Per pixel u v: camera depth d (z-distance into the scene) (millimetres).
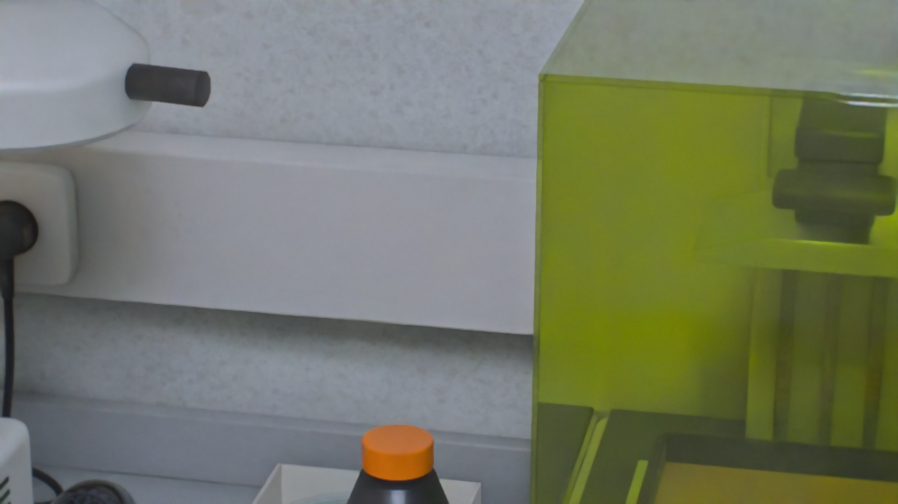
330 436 1615
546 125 1526
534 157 1535
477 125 1535
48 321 1652
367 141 1555
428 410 1615
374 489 1267
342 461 1620
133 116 1329
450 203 1508
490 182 1497
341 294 1546
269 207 1535
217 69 1559
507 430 1608
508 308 1525
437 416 1615
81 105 1293
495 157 1531
